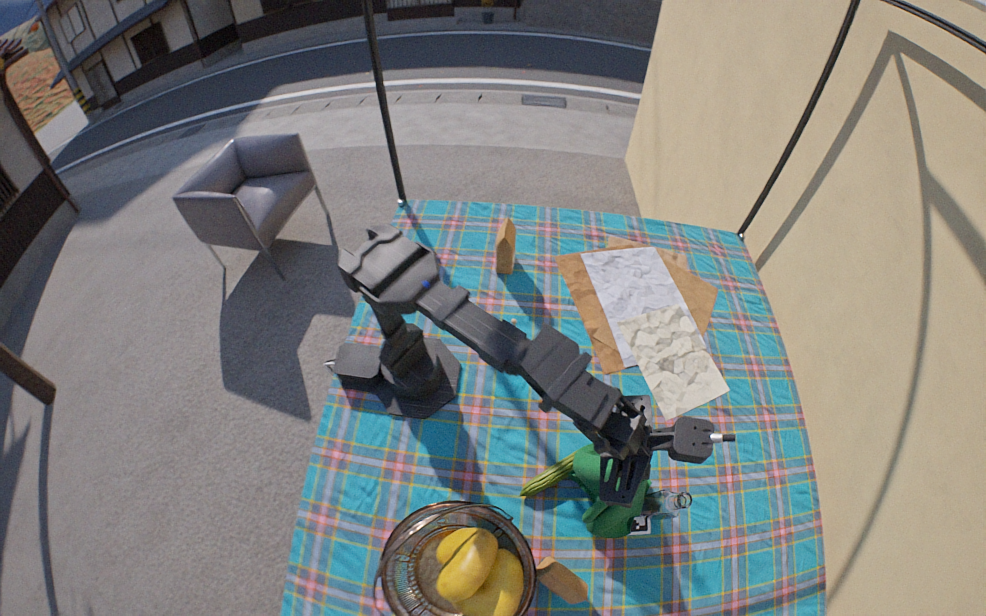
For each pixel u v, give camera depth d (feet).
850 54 1.752
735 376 2.710
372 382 2.534
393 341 2.052
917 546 1.036
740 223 4.068
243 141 6.267
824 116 2.312
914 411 1.413
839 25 1.748
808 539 1.850
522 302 3.103
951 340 1.168
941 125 1.068
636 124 8.623
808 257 2.779
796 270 2.970
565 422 2.503
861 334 2.054
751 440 2.377
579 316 3.033
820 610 1.480
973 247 0.982
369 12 2.120
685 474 2.258
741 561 1.842
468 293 1.368
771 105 3.133
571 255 3.429
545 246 3.498
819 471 2.276
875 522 1.490
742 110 3.770
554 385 1.161
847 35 1.585
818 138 2.460
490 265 3.337
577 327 2.970
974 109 0.749
